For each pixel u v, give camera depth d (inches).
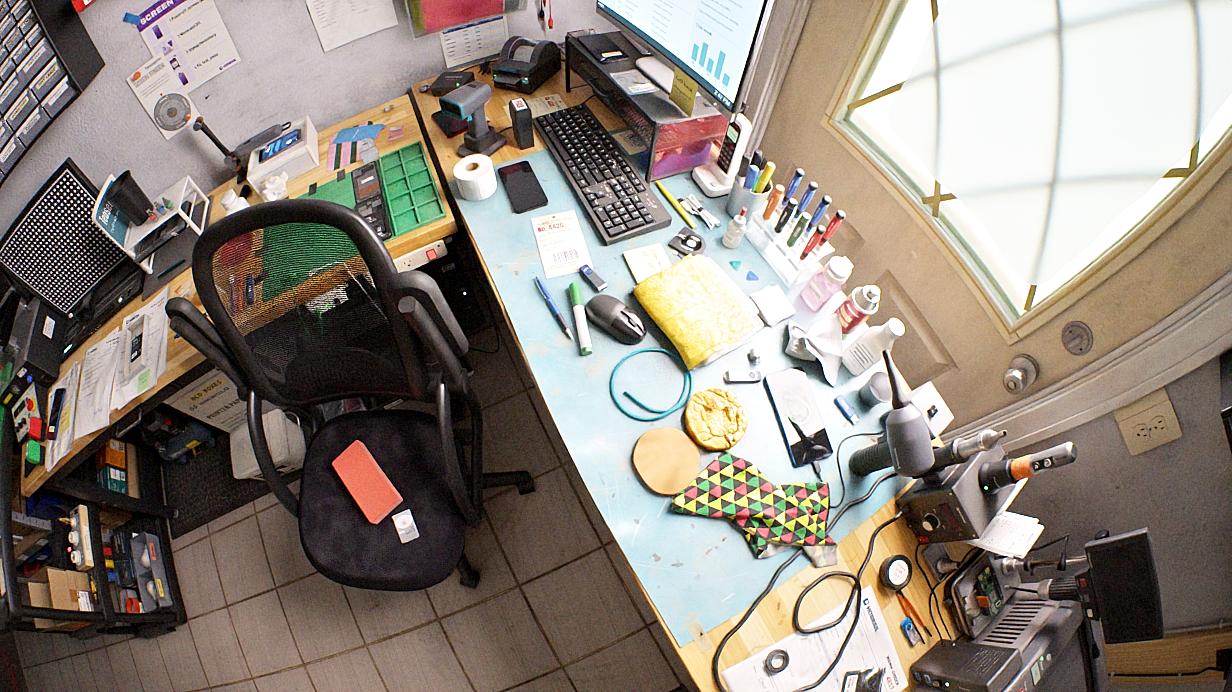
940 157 24.03
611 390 26.28
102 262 25.82
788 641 20.77
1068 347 19.00
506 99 38.66
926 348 33.12
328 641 42.77
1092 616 11.13
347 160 35.23
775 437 25.79
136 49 16.36
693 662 20.25
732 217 32.90
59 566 22.42
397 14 32.59
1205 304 8.39
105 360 24.38
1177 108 6.44
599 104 38.71
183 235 30.80
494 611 47.27
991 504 18.72
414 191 33.33
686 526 23.37
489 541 50.90
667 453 24.65
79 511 26.58
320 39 29.98
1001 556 20.85
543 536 51.67
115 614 25.18
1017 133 17.59
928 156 24.89
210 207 32.54
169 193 27.49
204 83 25.15
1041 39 12.51
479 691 42.66
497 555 50.26
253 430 28.93
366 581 31.48
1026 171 18.27
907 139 25.81
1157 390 12.59
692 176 34.34
